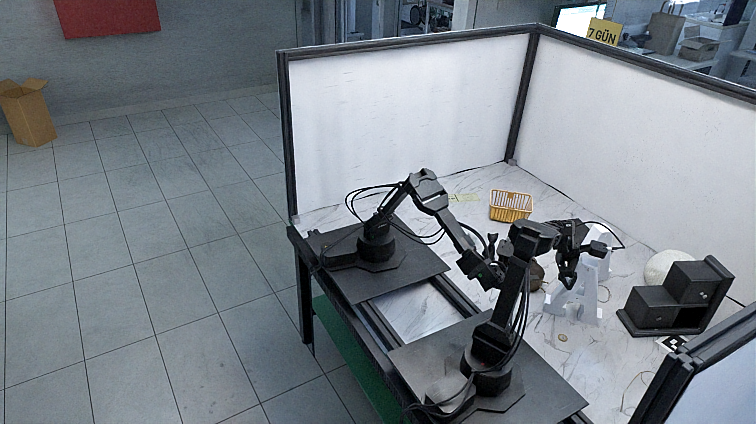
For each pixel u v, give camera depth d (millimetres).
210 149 3920
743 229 1560
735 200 1562
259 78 4889
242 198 3338
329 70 1707
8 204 3163
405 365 1307
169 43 4294
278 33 4762
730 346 605
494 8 2770
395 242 1742
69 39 3895
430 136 2107
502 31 1957
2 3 3571
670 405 608
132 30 3903
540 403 1226
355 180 2017
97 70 4106
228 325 2384
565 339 1465
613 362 1403
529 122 2251
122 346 2253
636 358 1418
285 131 1703
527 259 1103
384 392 1829
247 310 2472
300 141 1792
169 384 2094
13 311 2402
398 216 1979
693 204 1683
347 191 2023
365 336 1449
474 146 2275
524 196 2014
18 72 3827
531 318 1535
